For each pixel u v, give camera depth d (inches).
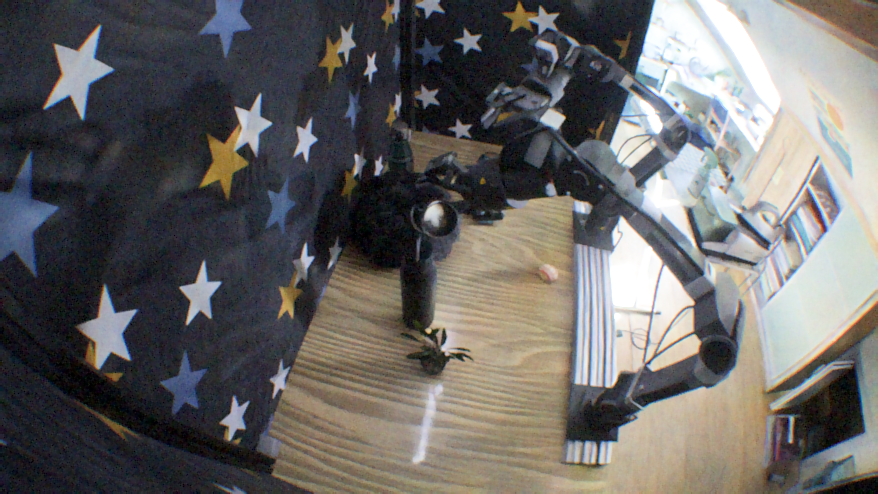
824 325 37.60
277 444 23.95
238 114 16.17
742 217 35.55
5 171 3.30
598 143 14.24
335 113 27.95
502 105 23.98
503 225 40.09
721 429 52.67
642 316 72.20
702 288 12.29
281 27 16.96
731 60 88.14
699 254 12.89
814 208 50.14
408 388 28.58
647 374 19.62
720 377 12.79
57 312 6.50
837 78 16.99
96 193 8.26
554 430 26.28
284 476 22.89
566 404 27.70
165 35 9.11
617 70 22.90
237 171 17.49
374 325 32.09
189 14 9.83
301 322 29.79
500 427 26.59
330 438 25.44
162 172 11.88
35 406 2.76
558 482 23.36
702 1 66.47
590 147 14.03
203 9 10.50
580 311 32.13
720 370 12.32
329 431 25.81
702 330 12.47
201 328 16.38
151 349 12.35
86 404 6.62
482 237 38.89
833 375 33.82
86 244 8.09
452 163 18.77
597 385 27.54
